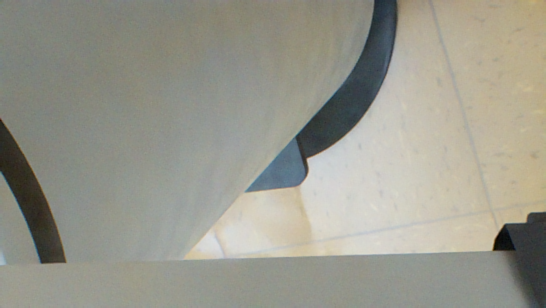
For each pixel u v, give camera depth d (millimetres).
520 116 1020
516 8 971
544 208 1060
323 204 1132
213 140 696
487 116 1030
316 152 1097
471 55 1005
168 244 671
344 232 1141
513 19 976
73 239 551
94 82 580
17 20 552
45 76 550
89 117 570
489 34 990
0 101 518
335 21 891
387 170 1090
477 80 1015
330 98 1050
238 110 727
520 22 976
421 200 1095
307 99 875
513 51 991
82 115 565
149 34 635
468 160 1058
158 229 644
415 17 1003
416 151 1070
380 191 1104
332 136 1082
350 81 1037
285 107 819
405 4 999
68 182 548
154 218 634
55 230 536
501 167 1052
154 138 623
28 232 517
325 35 873
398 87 1042
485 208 1079
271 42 771
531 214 99
